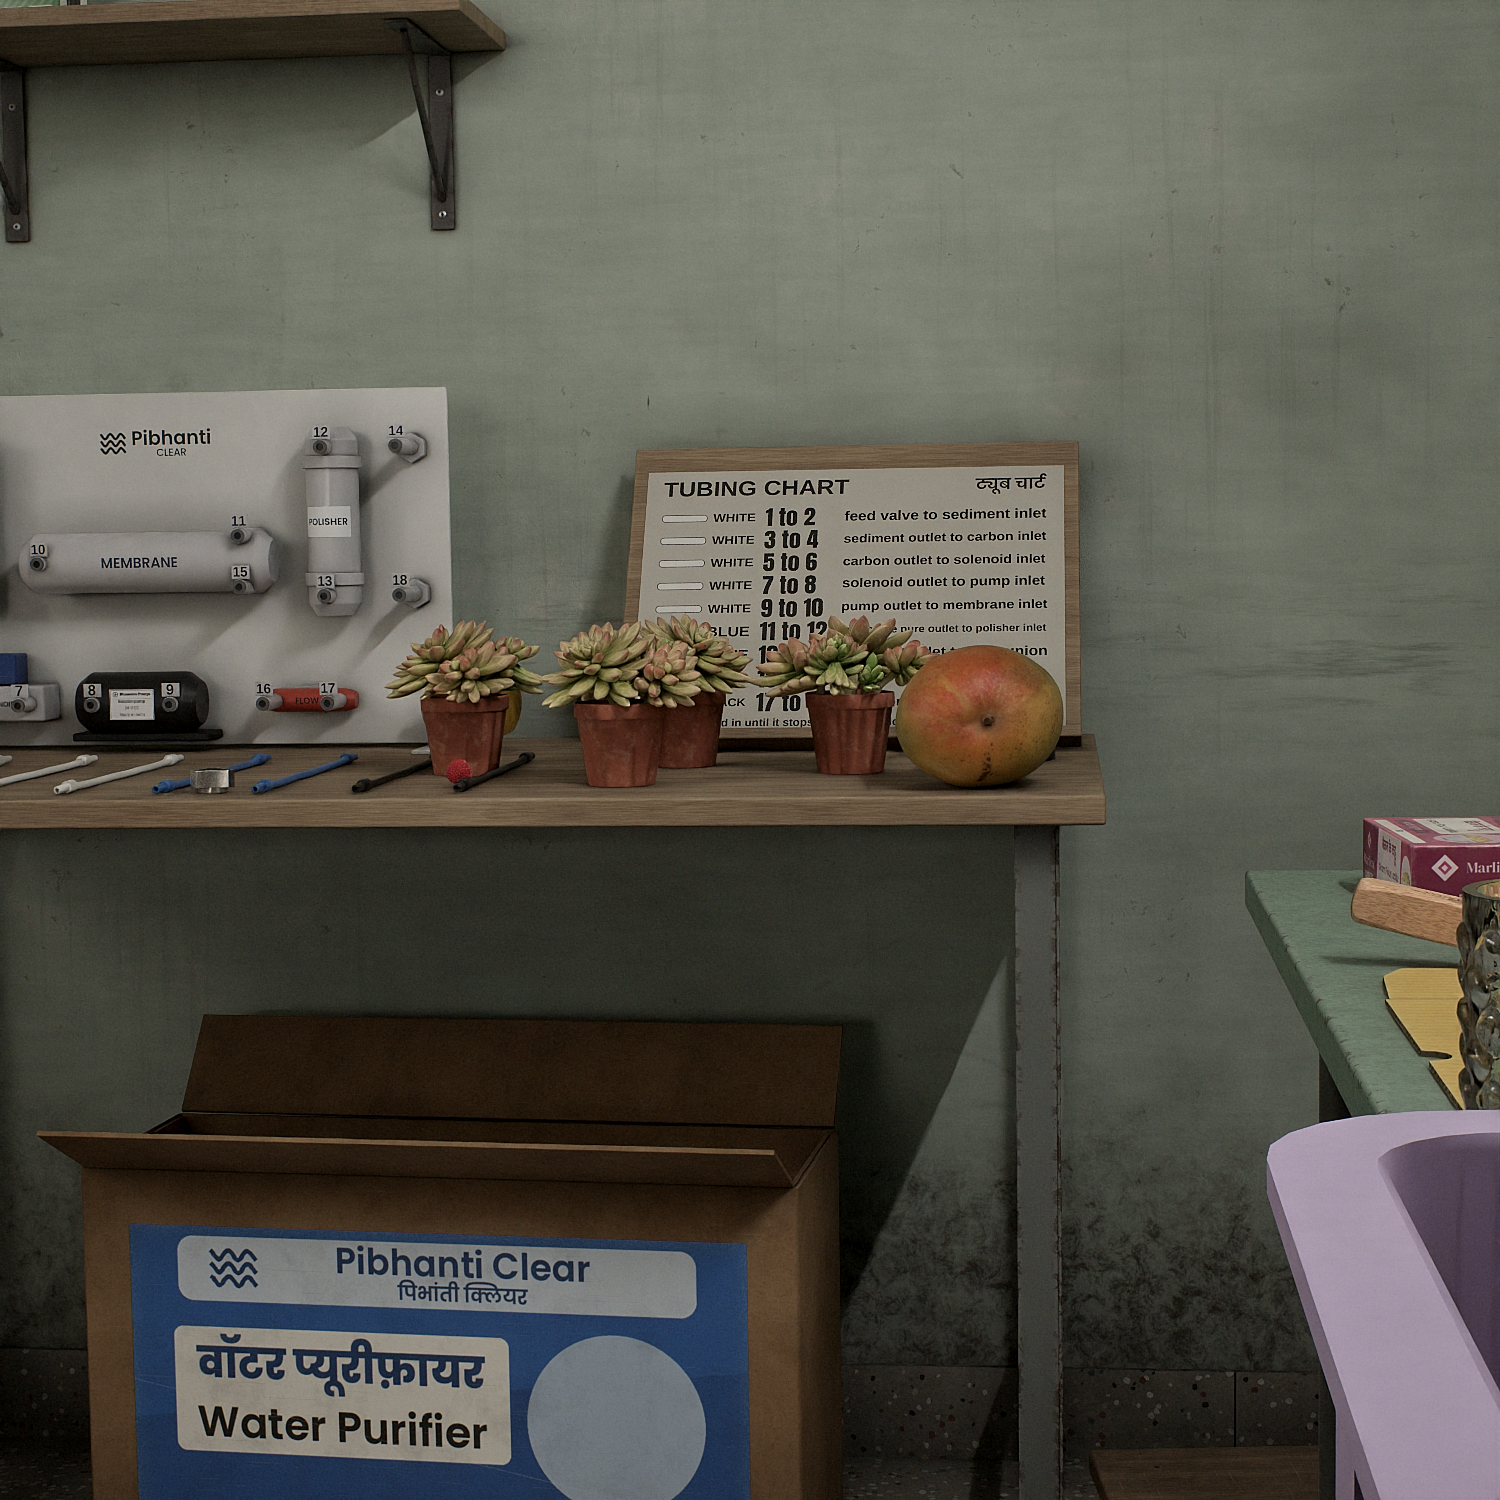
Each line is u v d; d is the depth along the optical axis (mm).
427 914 2887
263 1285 2502
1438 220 2711
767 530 2712
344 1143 2374
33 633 2762
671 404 2812
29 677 2767
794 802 2156
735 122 2780
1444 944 1333
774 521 2716
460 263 2824
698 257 2796
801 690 2363
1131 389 2759
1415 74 2701
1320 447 2743
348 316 2842
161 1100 2937
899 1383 2864
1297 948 1409
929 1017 2836
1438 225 2711
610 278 2808
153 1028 2931
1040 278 2760
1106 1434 2844
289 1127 2735
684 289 2800
